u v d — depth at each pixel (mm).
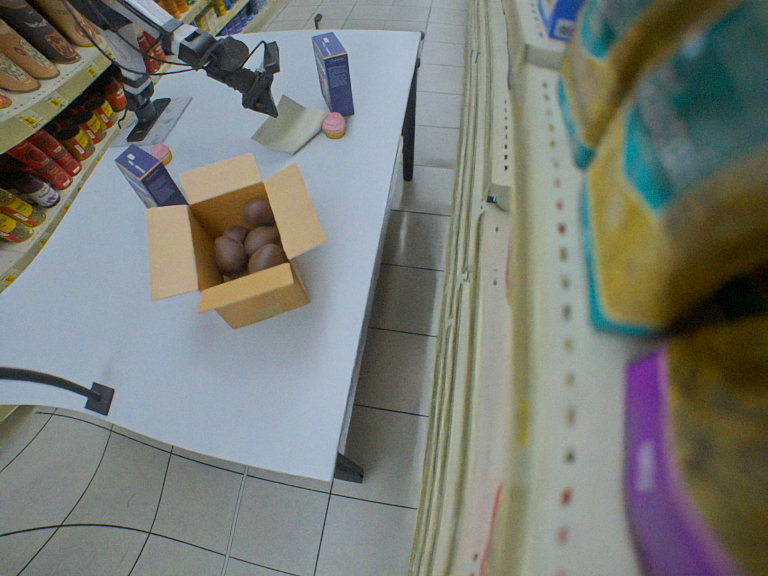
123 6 742
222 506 1240
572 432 237
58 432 1363
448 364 1051
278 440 678
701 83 171
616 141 242
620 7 249
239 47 776
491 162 638
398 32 1310
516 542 218
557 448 233
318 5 2926
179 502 1241
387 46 1262
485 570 377
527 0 478
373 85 1153
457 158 1846
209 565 1138
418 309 1573
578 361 259
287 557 1157
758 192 136
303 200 704
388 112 1088
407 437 1340
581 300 281
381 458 1311
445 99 2207
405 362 1468
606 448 230
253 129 1078
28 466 1316
